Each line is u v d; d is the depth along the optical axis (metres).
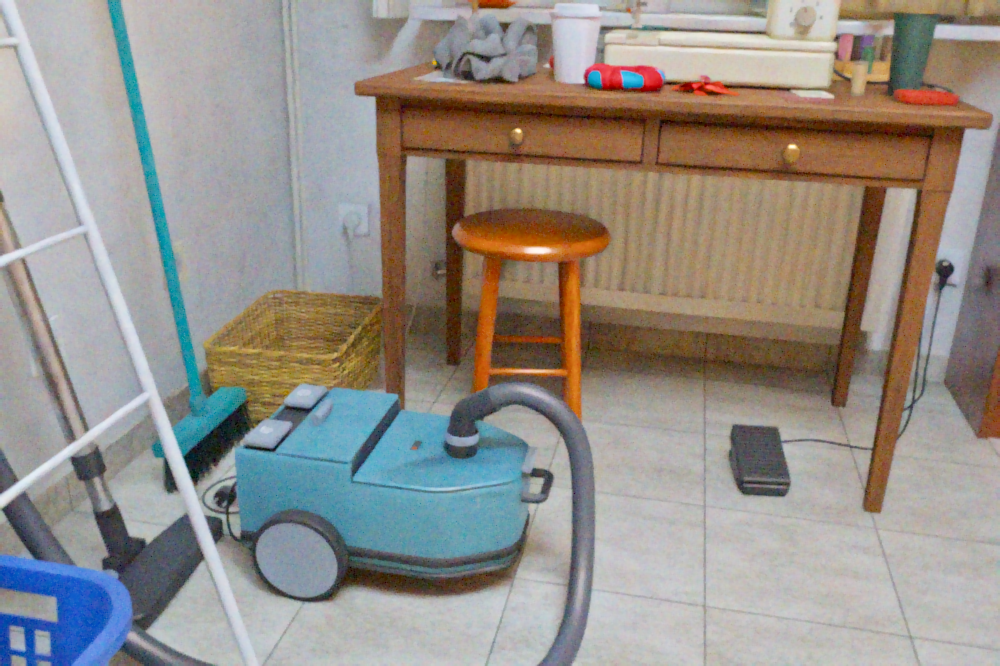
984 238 2.107
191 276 1.993
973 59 2.057
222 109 2.054
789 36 1.645
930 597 1.486
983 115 1.422
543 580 1.500
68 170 0.947
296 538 1.395
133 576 1.425
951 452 1.959
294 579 1.423
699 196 2.156
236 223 2.171
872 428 2.057
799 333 2.349
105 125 1.649
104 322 1.703
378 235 2.495
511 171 2.223
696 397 2.187
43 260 1.523
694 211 2.167
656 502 1.737
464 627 1.386
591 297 2.289
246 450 1.397
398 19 2.287
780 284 2.182
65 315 1.592
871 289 2.143
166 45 1.813
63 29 1.515
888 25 1.934
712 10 2.243
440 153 1.656
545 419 2.054
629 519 1.679
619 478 1.817
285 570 1.422
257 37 2.183
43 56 1.475
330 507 1.395
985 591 1.505
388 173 1.685
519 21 1.651
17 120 1.432
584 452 1.392
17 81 1.424
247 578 1.484
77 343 1.632
